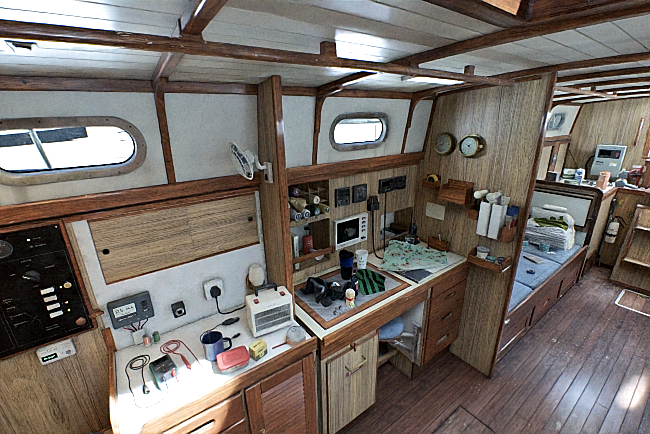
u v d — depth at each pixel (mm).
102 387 1226
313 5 541
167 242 1245
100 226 1089
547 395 1870
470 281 1992
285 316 1327
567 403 1811
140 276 1209
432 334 1878
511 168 1639
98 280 1123
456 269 1818
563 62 1159
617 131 3347
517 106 1551
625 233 3212
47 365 1090
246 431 1137
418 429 1691
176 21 567
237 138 1269
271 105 1156
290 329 1272
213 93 1130
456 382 1988
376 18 615
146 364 1152
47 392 1111
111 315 1148
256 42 729
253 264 1460
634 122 3217
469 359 2124
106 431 1253
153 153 1102
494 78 1271
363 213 1911
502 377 2014
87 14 509
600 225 3134
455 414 1772
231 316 1435
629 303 2753
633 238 3028
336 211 1787
